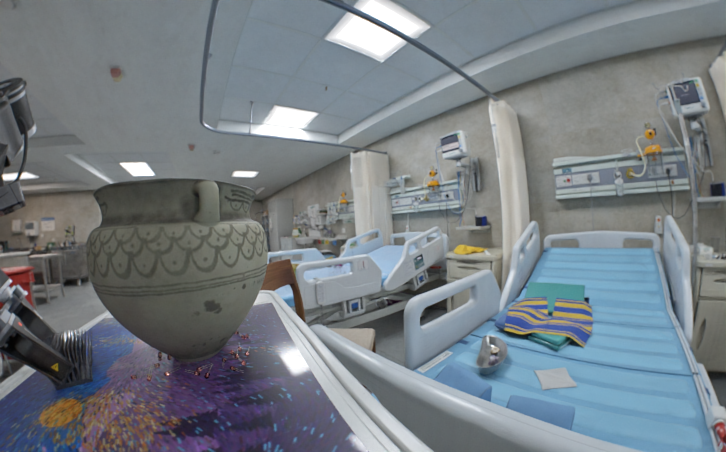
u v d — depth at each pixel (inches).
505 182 71.69
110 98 51.95
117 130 74.20
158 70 49.65
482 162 92.00
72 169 94.95
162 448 3.64
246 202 10.00
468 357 27.80
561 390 17.48
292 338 12.22
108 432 3.24
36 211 109.01
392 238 128.15
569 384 17.80
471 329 38.32
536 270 55.22
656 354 16.03
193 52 47.85
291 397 7.12
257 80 76.95
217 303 7.56
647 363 15.37
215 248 7.32
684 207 36.57
